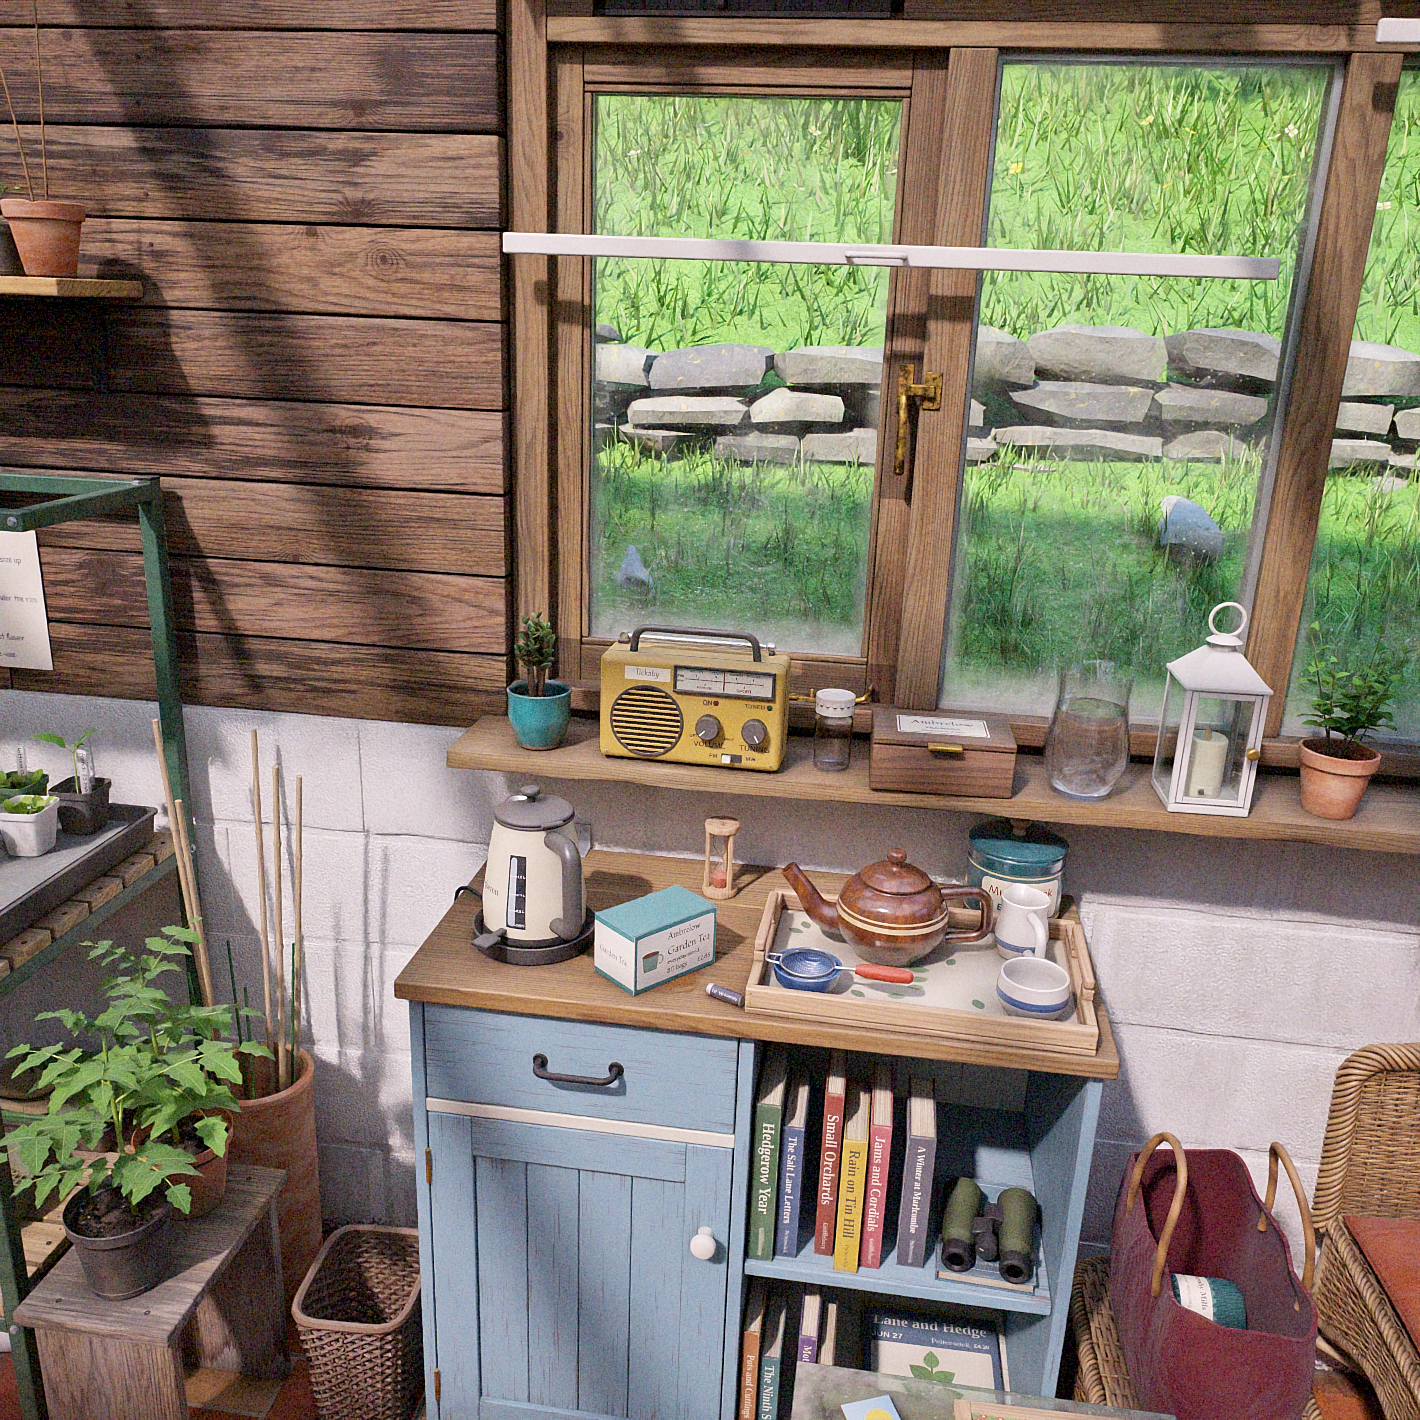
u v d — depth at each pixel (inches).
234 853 79.56
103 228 68.57
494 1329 66.85
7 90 63.06
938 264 61.86
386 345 68.26
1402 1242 67.06
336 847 78.22
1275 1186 64.27
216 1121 62.23
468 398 68.49
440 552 71.44
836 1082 62.11
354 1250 75.71
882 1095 63.21
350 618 73.44
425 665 73.61
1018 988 56.86
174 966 66.80
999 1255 63.50
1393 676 60.40
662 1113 60.89
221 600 74.29
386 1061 82.48
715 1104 60.30
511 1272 65.53
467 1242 65.00
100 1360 63.13
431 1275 66.01
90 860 69.61
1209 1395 57.69
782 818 73.24
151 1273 63.38
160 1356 62.44
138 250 68.66
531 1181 63.58
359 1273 75.98
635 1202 63.04
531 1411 67.85
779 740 65.59
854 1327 77.06
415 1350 72.57
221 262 68.20
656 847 75.01
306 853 78.66
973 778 64.15
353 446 70.26
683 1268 63.51
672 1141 61.40
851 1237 62.23
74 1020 58.49
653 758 67.09
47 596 75.87
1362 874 69.30
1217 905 71.02
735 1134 60.68
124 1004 61.88
